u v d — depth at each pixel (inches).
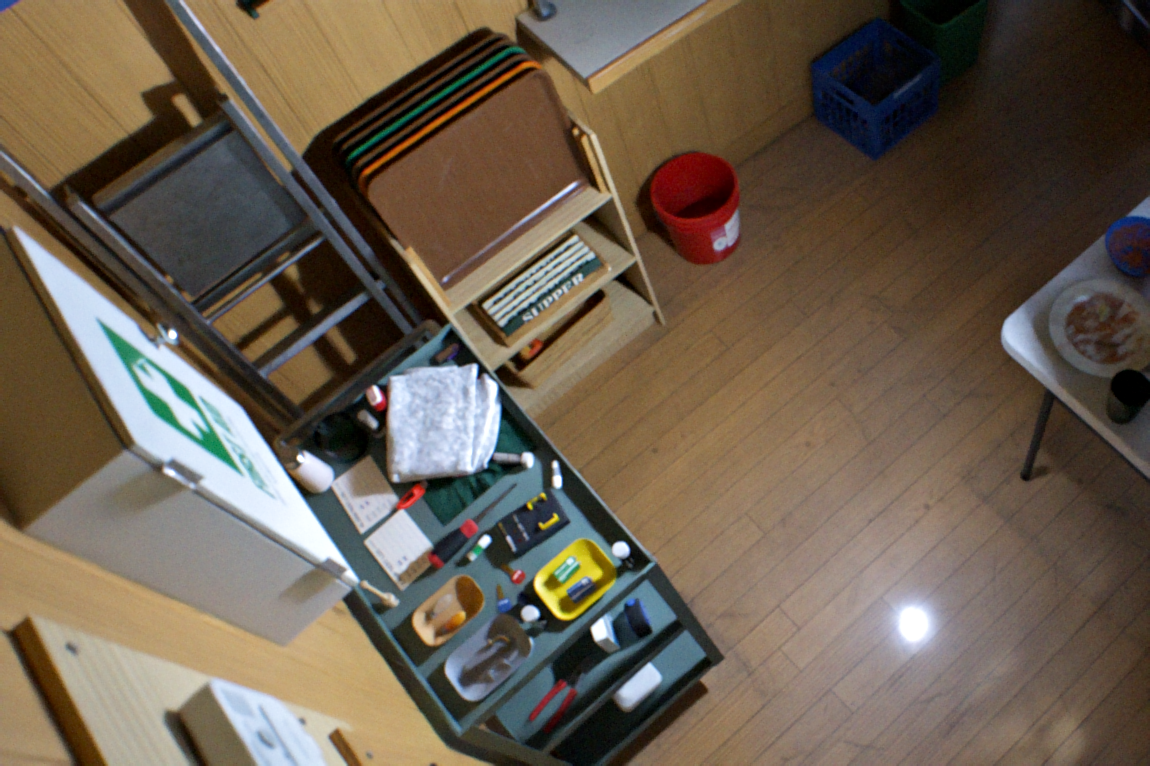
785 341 110.12
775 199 117.87
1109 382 75.89
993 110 124.34
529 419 68.30
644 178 109.35
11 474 31.42
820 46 115.57
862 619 98.03
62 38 55.39
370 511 66.11
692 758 92.24
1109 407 75.04
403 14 72.90
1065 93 125.91
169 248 65.92
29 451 31.79
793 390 107.75
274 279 80.62
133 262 62.61
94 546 33.49
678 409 106.55
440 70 76.55
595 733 87.30
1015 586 99.73
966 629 97.89
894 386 108.22
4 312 34.08
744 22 103.05
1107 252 78.04
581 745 86.83
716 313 111.38
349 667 53.92
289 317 84.63
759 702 94.54
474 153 78.11
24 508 30.93
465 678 61.69
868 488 103.49
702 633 81.17
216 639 39.61
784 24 108.00
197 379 46.77
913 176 119.69
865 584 99.45
